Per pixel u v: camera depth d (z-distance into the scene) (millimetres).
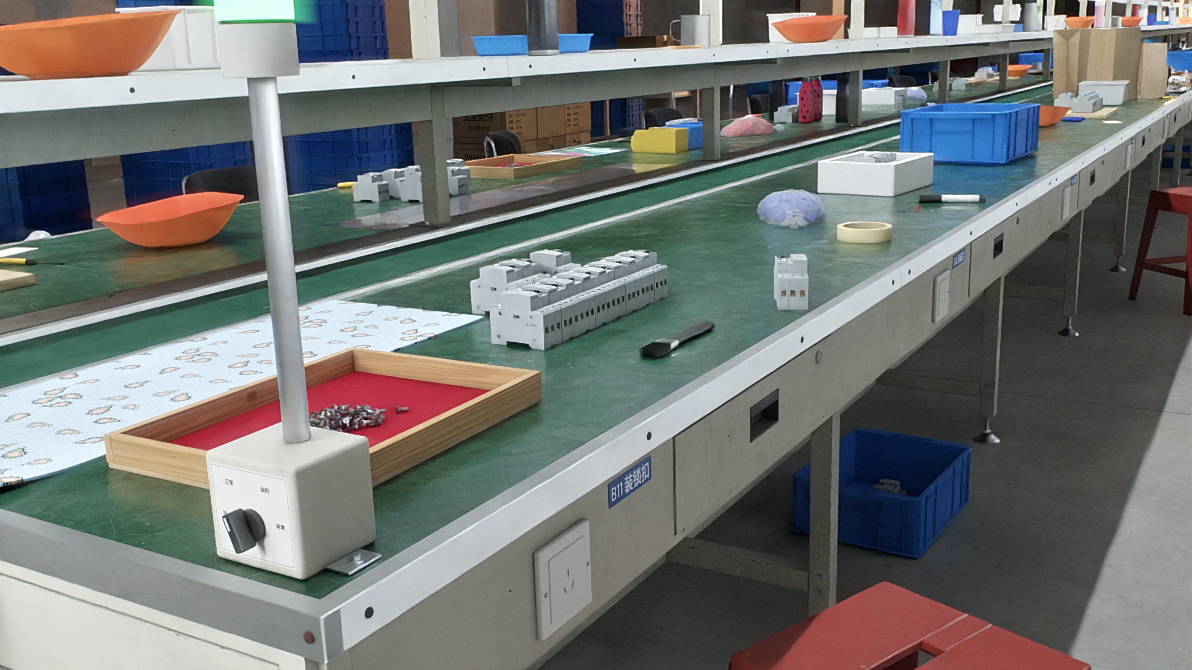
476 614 966
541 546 1044
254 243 2300
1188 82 6712
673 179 3134
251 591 814
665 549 1266
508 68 2169
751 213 2489
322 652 781
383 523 927
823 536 2086
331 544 850
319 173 7459
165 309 1730
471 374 1261
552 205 2661
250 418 1182
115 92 1457
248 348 1475
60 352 1497
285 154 8061
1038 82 7678
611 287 1568
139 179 6375
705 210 2553
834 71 4278
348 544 866
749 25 26695
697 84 3322
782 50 3293
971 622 1332
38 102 1370
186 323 1636
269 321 1619
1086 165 3422
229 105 1879
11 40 1425
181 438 1127
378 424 1151
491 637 989
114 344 1530
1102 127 4302
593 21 12068
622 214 2491
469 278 1890
